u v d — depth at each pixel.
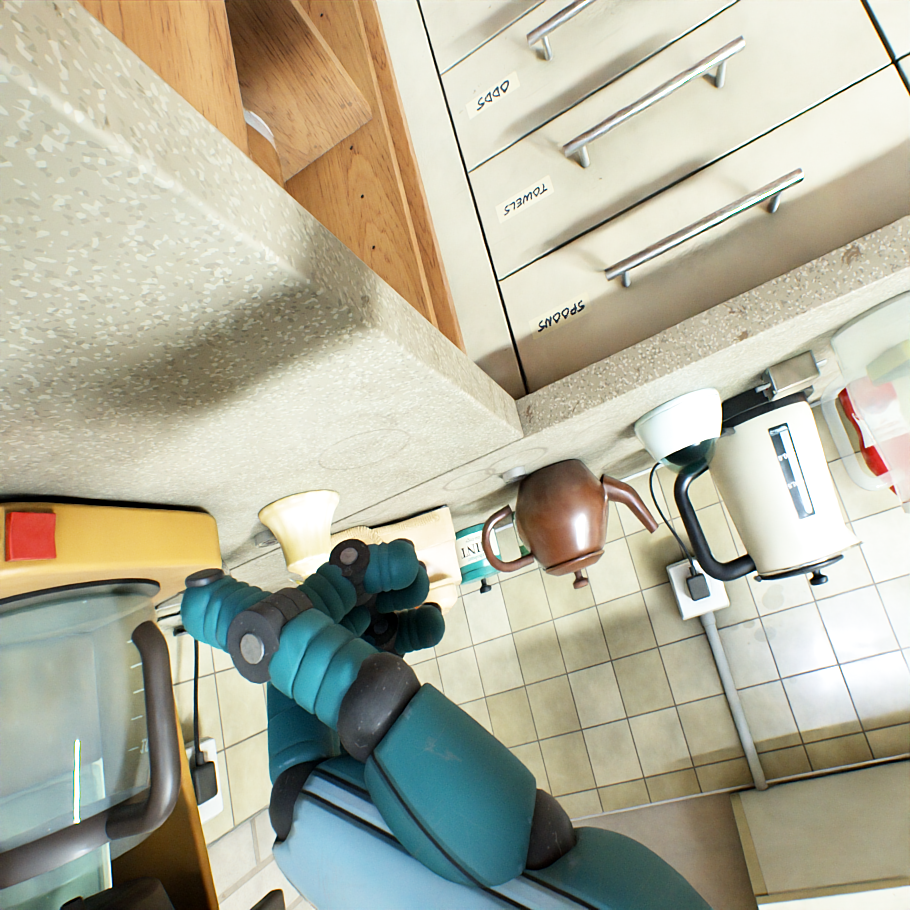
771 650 0.988
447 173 0.701
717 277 0.559
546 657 1.143
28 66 0.128
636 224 0.598
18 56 0.126
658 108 0.603
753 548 0.740
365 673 0.106
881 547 0.942
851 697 0.935
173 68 0.248
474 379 0.443
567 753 1.104
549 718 1.126
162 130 0.167
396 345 0.304
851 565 0.956
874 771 0.896
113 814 0.339
